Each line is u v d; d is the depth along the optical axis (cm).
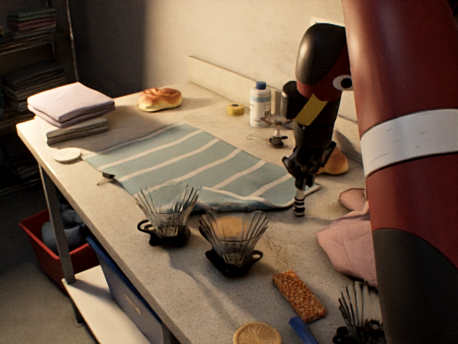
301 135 87.6
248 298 82.8
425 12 30.6
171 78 201.0
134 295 144.6
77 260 205.4
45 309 211.0
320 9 117.4
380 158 32.2
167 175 121.0
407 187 30.0
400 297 30.0
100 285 190.1
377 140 32.5
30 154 278.0
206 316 79.8
